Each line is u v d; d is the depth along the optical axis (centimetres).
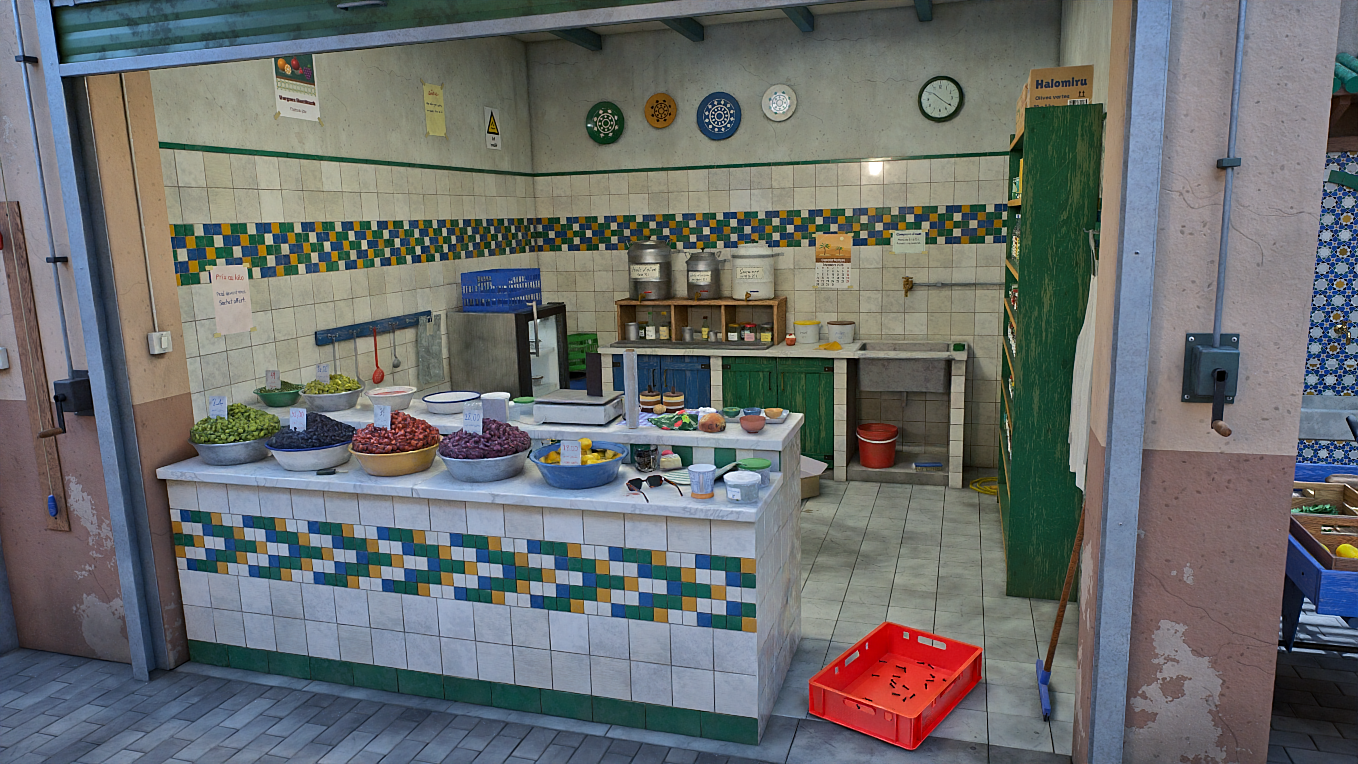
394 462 325.3
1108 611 240.2
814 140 607.4
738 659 293.9
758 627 292.2
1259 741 244.2
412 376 530.6
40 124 330.5
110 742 310.9
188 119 374.3
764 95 608.6
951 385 558.3
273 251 421.4
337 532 333.0
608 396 354.0
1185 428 235.6
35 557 372.8
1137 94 216.5
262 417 360.3
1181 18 219.4
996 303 591.4
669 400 364.3
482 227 602.4
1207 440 234.6
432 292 548.0
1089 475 265.1
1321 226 501.8
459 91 571.8
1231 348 223.7
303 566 340.7
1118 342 227.6
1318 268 505.9
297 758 298.4
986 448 610.1
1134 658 250.0
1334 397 512.8
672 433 331.9
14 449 365.0
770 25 602.3
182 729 318.6
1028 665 345.5
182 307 373.3
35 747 309.5
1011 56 562.9
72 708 334.0
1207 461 235.5
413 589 327.4
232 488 344.1
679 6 244.1
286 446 334.2
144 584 356.4
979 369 602.2
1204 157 223.2
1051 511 395.4
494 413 350.0
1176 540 241.2
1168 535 241.6
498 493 306.0
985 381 602.4
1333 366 512.3
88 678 356.5
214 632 360.3
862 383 578.5
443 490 312.2
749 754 293.3
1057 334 381.6
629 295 638.5
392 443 323.8
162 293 352.7
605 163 653.8
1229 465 234.1
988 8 561.9
